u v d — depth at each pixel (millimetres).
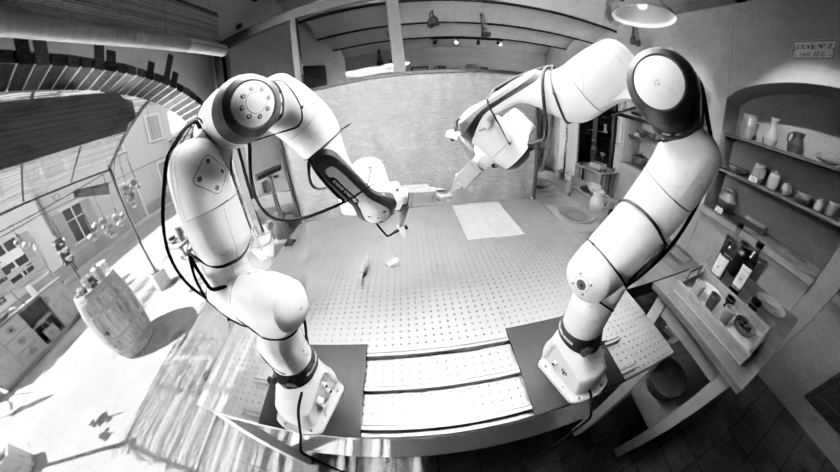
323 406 480
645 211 264
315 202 1514
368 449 881
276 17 910
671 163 209
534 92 358
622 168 2413
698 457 457
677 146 192
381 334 761
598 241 347
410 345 716
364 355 664
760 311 355
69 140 319
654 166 242
